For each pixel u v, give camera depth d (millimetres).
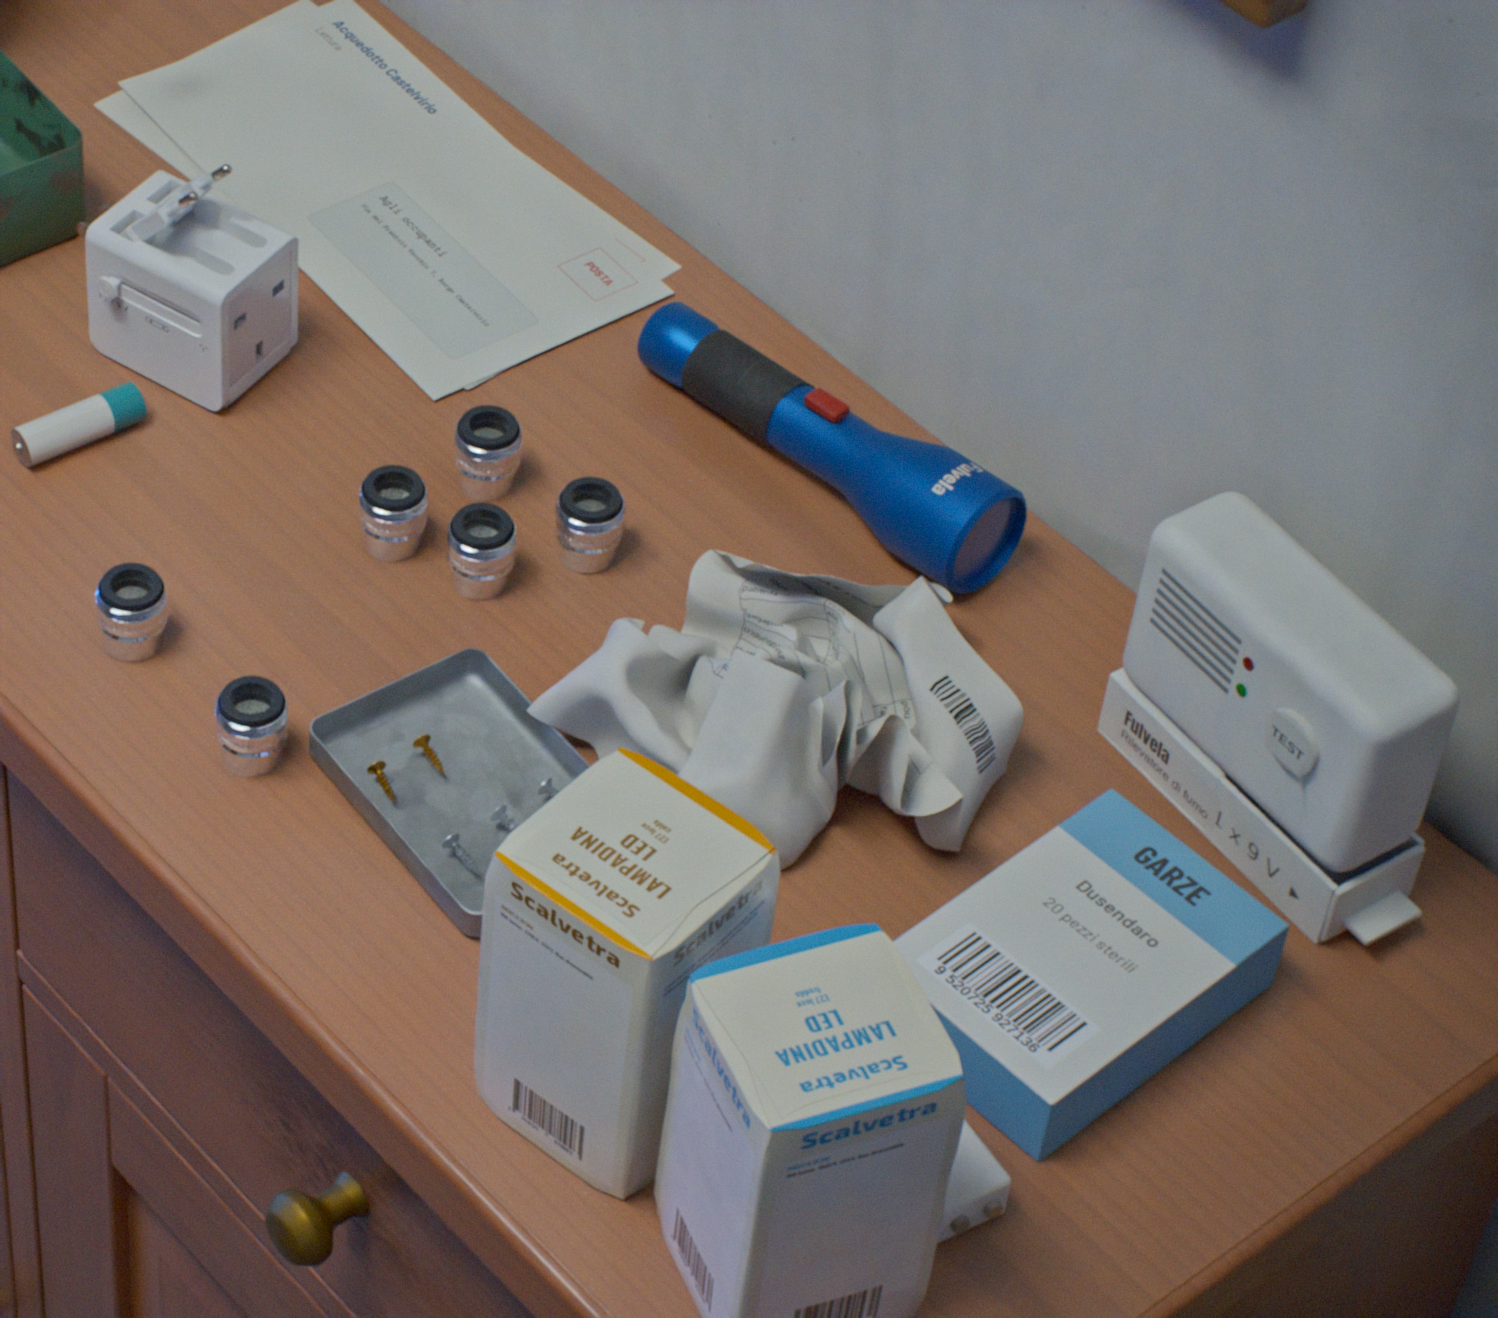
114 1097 1423
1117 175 1273
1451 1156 1262
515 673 1308
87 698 1296
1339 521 1252
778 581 1329
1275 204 1216
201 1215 1405
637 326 1434
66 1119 1476
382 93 1525
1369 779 1180
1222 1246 1151
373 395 1404
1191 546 1217
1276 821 1264
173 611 1325
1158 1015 1173
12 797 1369
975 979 1181
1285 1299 1239
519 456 1360
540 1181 1161
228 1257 1402
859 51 1352
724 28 1406
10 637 1315
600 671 1251
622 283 1448
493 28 1531
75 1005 1412
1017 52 1287
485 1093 1176
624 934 1080
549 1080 1141
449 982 1214
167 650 1312
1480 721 1243
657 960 1076
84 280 1445
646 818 1110
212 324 1363
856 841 1259
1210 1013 1196
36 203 1436
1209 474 1298
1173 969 1186
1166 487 1320
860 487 1340
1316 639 1188
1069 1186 1165
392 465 1338
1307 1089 1192
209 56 1539
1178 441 1303
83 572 1337
